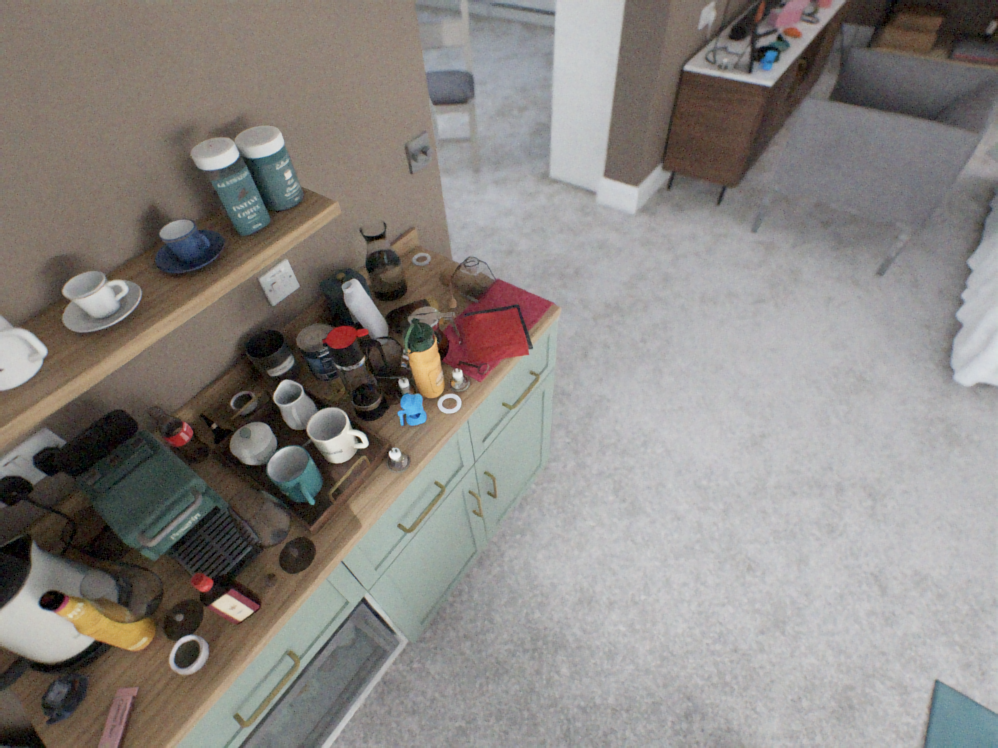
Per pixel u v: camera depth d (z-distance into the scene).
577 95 2.867
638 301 2.608
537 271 2.806
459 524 1.489
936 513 1.839
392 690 1.615
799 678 1.559
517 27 5.111
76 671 0.878
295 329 1.299
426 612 1.605
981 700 1.495
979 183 3.017
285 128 1.059
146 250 0.945
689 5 2.408
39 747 1.252
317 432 1.080
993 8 3.654
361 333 0.994
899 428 2.060
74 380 0.755
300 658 1.050
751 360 2.324
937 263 2.628
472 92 3.145
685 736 1.491
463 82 3.160
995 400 2.108
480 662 1.646
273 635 0.910
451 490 1.303
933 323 2.384
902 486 1.910
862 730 1.471
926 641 1.596
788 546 1.804
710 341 2.411
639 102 2.609
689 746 1.476
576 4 2.553
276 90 1.009
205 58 0.885
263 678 0.972
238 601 0.858
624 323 2.521
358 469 1.078
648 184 3.017
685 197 3.135
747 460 2.019
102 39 0.764
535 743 1.505
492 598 1.765
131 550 1.008
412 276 1.463
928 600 1.667
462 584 1.801
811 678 1.557
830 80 3.949
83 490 0.835
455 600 1.769
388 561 1.182
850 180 2.401
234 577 0.929
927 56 3.644
